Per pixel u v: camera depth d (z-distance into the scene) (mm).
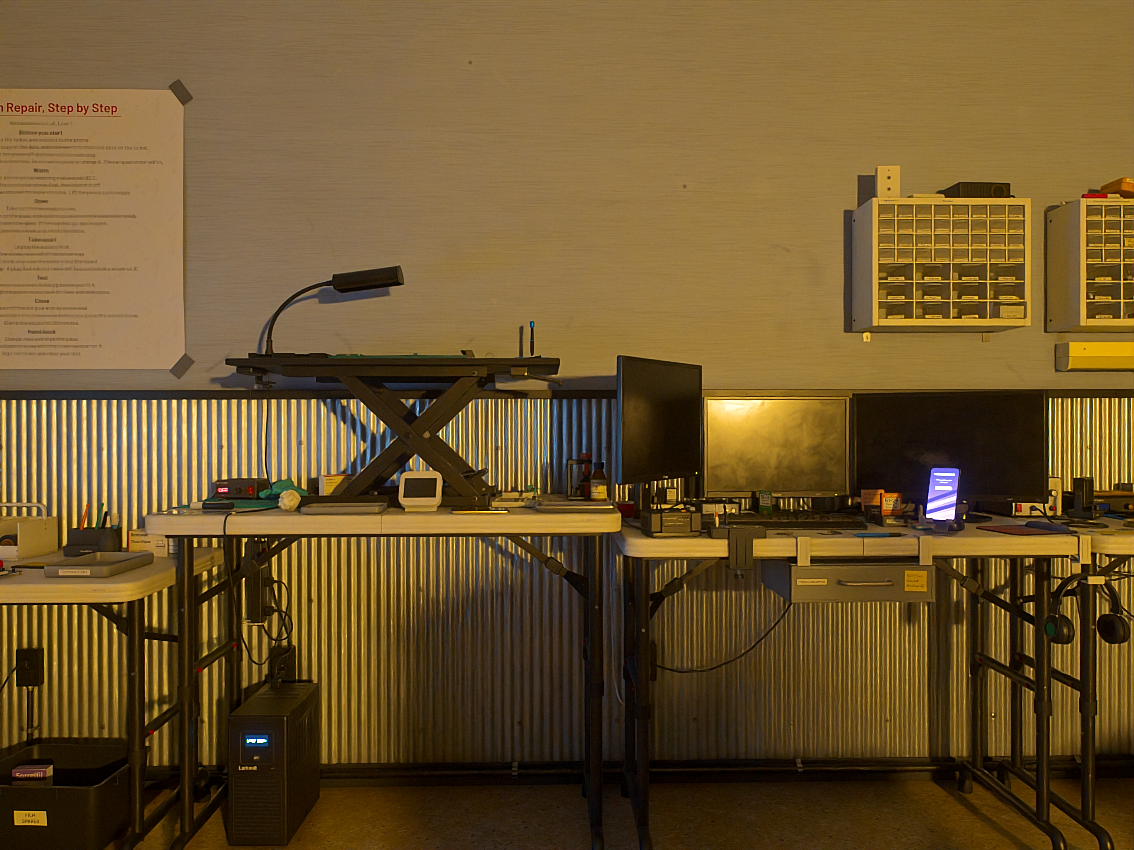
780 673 2644
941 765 2621
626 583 2457
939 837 2282
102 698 2595
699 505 2432
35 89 2600
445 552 2623
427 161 2632
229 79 2617
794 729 2648
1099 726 2666
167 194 2606
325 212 2626
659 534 2018
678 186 2650
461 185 2635
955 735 2655
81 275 2607
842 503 2647
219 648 2319
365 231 2629
